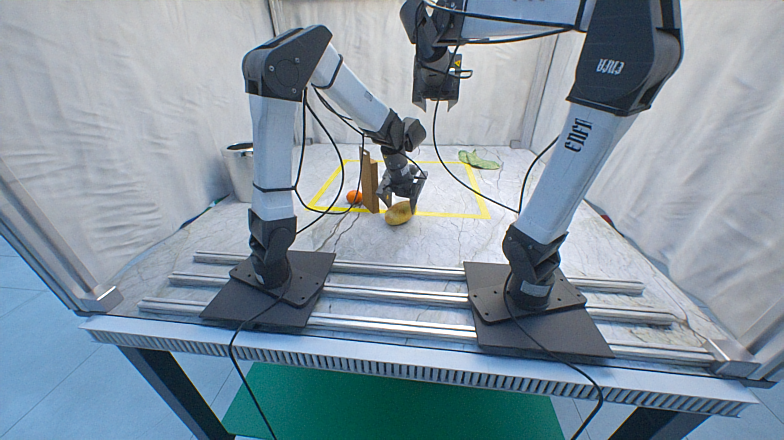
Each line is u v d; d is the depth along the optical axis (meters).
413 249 0.667
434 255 0.645
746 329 0.430
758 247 0.429
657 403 0.398
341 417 0.952
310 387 1.040
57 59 0.499
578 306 0.475
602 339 0.421
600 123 0.296
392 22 1.169
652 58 0.240
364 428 0.922
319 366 0.465
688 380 0.394
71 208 0.531
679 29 0.273
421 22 0.465
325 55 0.419
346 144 1.459
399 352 0.441
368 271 0.591
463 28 0.394
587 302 0.516
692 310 0.495
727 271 0.470
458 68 0.582
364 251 0.665
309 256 0.612
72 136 0.530
